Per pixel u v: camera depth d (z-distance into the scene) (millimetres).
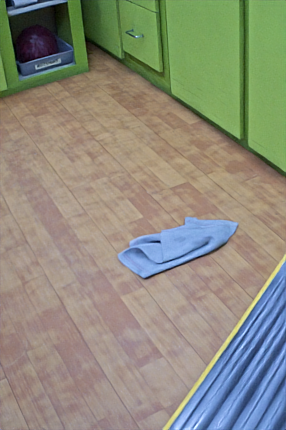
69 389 1114
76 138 1939
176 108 2099
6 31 2118
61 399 1094
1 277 1381
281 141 1623
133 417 1062
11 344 1207
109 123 2019
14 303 1308
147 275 1367
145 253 1411
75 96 2226
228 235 1480
